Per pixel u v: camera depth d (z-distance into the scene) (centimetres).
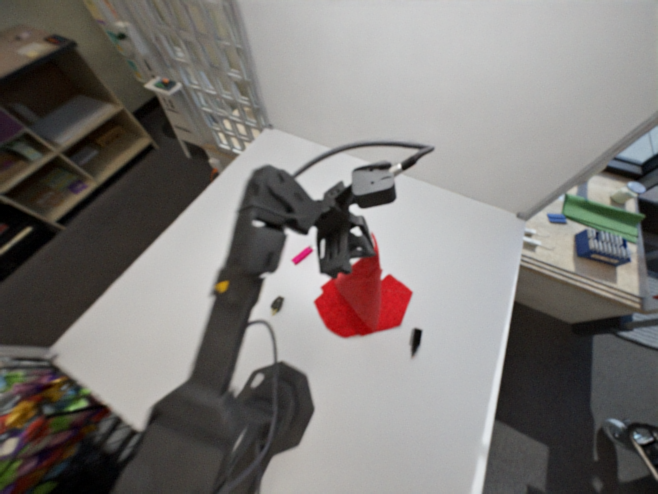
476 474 55.8
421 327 71.1
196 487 22.3
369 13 61.4
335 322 69.8
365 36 65.9
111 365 67.1
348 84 79.2
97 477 114.0
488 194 88.3
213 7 89.2
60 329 158.3
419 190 95.3
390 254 82.3
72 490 110.7
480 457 57.2
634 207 145.3
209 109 144.5
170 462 23.1
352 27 65.6
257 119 127.4
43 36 159.0
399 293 74.5
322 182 97.7
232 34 94.6
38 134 179.2
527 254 131.4
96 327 72.0
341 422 60.6
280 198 25.4
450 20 55.5
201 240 85.6
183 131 205.3
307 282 77.9
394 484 55.1
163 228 194.2
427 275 78.7
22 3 166.2
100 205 205.6
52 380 98.0
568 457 126.0
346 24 65.7
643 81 49.5
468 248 83.1
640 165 154.7
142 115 258.3
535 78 56.7
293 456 57.6
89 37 200.9
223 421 23.3
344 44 70.0
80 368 66.9
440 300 74.8
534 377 143.0
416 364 66.5
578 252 130.5
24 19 169.3
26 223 179.8
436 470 56.2
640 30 44.7
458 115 71.2
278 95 96.6
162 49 116.0
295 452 58.0
